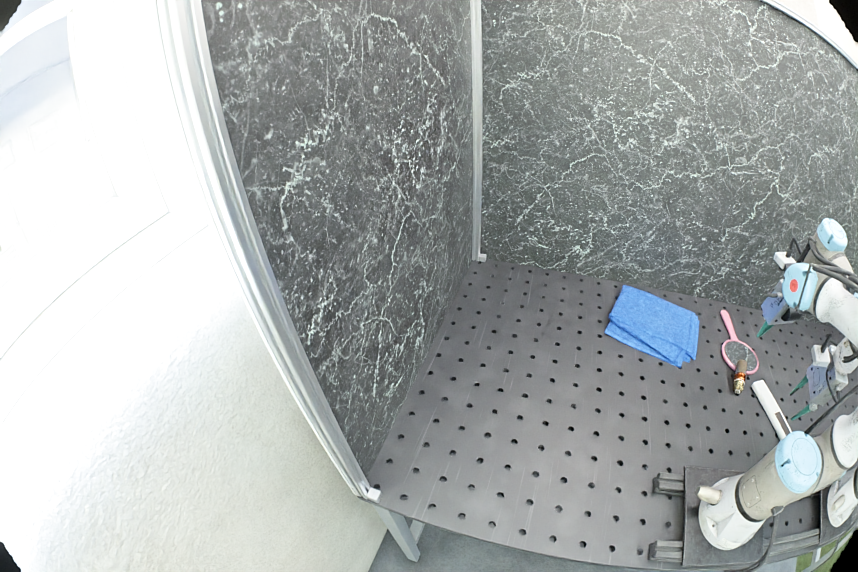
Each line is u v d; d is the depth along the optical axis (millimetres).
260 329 282
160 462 278
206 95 170
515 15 625
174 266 359
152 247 357
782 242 645
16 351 193
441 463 572
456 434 615
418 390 699
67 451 178
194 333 318
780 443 288
